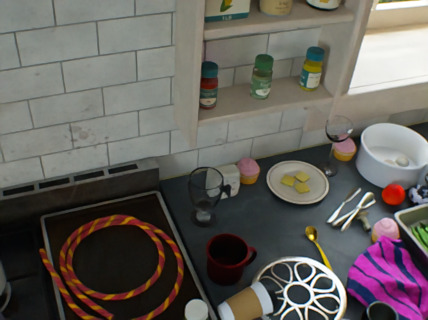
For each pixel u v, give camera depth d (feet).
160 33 3.296
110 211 3.858
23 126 3.367
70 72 3.234
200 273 3.502
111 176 3.783
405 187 4.242
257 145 4.371
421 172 4.210
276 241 3.759
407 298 3.309
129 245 3.618
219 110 3.556
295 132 4.444
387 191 4.055
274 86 3.840
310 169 4.336
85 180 3.730
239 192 4.130
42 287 3.289
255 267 3.566
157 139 3.898
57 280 3.266
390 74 4.554
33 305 3.330
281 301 3.361
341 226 3.886
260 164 4.409
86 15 3.019
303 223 3.912
